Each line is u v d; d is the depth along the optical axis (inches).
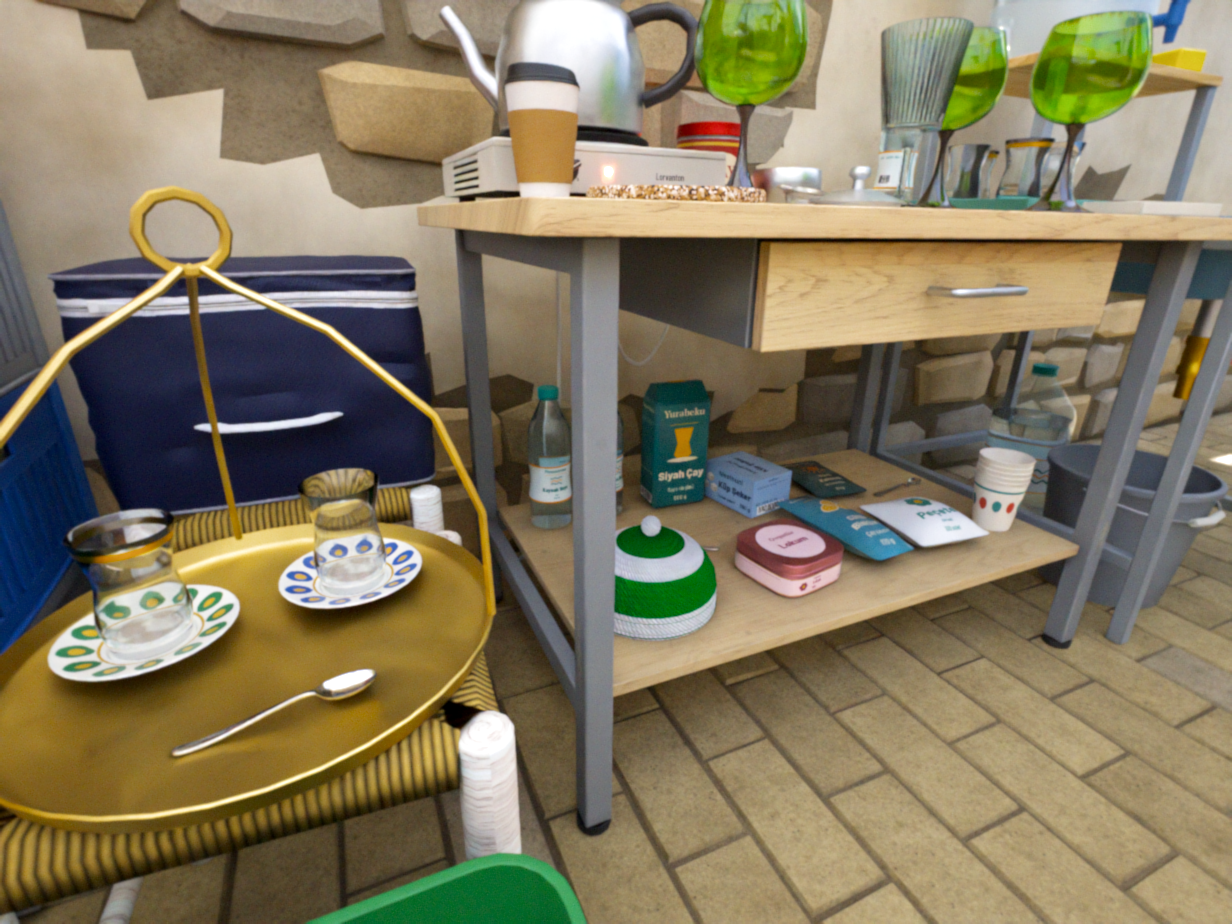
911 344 57.29
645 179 25.95
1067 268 26.51
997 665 36.83
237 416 24.53
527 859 13.45
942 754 30.33
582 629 22.47
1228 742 31.29
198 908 23.06
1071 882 24.47
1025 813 27.32
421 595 19.92
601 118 26.54
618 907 23.32
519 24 25.89
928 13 46.21
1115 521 40.17
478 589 20.08
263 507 25.89
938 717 32.63
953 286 24.10
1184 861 25.38
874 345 47.84
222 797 12.91
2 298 26.52
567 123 21.30
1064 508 42.80
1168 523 35.65
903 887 24.32
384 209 36.16
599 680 23.31
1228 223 28.24
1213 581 45.61
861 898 23.97
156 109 30.63
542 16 25.36
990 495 36.72
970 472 65.19
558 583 31.30
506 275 40.38
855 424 50.57
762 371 50.90
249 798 12.26
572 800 27.63
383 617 18.80
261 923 22.60
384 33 33.77
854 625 40.02
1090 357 69.34
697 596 27.24
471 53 28.62
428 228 37.53
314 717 15.01
